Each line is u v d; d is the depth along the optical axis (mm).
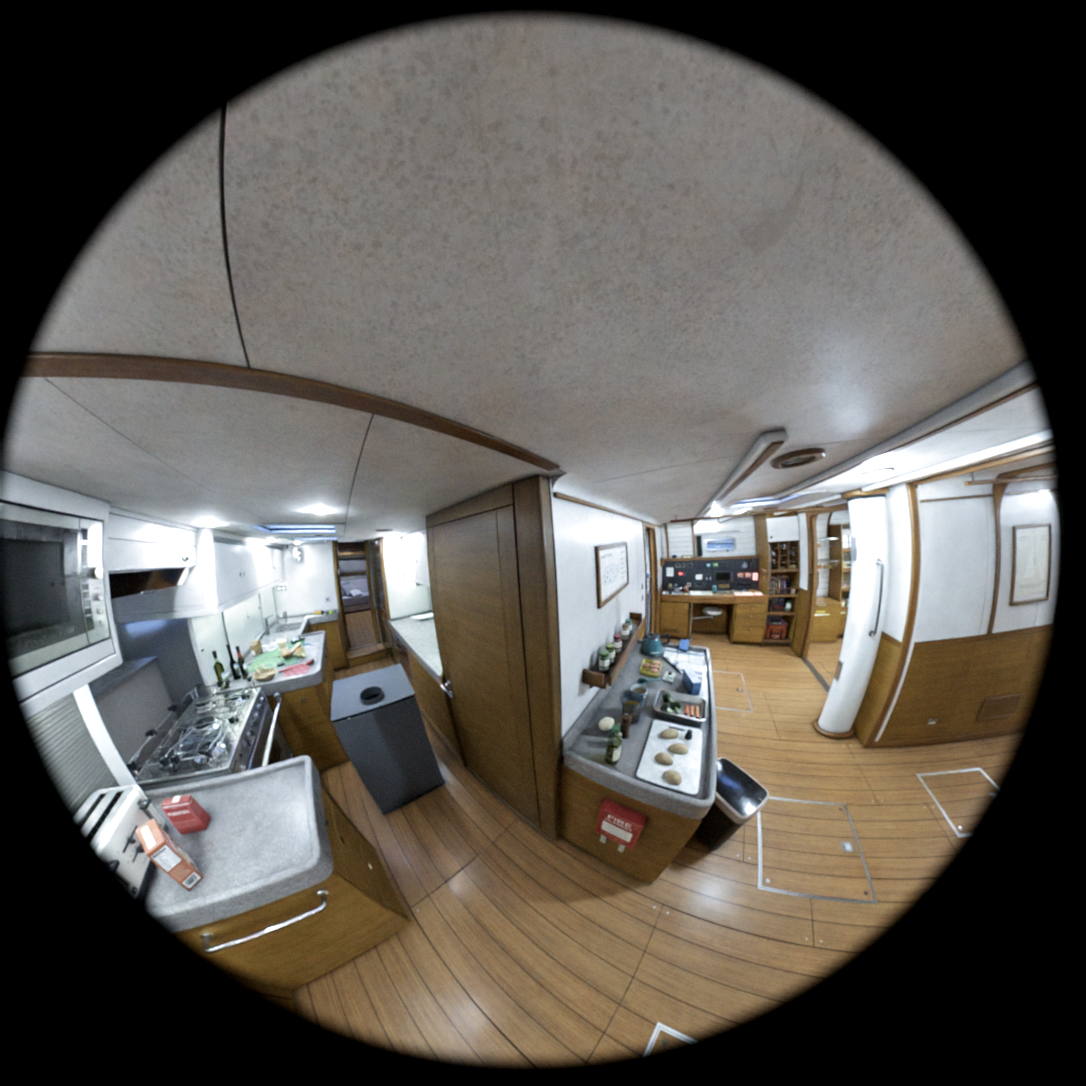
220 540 667
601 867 376
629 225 52
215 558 592
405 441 348
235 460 210
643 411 297
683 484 769
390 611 2316
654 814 345
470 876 349
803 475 496
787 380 144
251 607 1219
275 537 1317
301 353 111
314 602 2308
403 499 767
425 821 640
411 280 88
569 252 79
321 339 108
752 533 2453
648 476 670
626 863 336
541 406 293
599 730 728
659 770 453
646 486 811
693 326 126
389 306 105
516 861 452
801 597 1555
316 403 186
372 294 89
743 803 313
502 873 381
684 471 601
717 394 221
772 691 1164
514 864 434
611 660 847
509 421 331
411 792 786
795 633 1580
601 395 264
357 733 707
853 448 214
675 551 3356
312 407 190
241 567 910
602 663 795
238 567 865
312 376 144
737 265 52
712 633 2722
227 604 666
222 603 614
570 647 699
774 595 1869
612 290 108
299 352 109
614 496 1000
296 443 250
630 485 794
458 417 302
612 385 241
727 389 204
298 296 60
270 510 564
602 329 152
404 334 138
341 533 1576
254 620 1231
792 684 1096
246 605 1103
